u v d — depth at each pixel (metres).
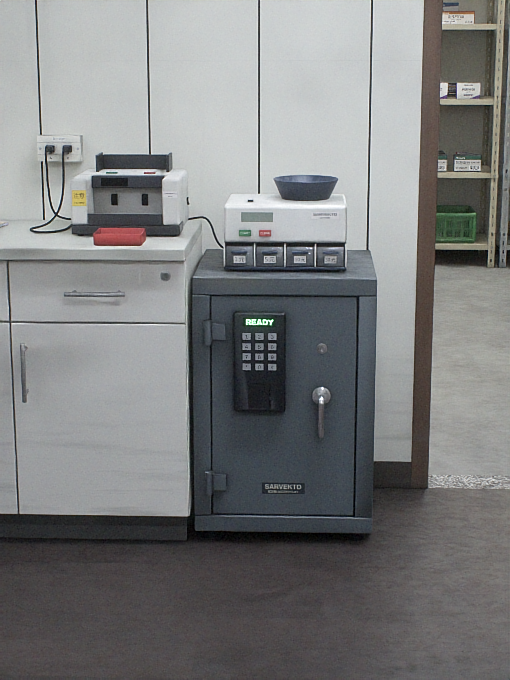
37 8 3.606
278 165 3.671
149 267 3.254
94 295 3.232
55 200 3.725
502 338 5.740
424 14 3.552
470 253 7.910
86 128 3.674
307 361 3.333
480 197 7.814
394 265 3.718
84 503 3.404
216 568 3.286
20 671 2.759
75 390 3.335
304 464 3.396
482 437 4.342
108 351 3.308
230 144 3.664
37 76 3.648
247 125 3.650
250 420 3.376
